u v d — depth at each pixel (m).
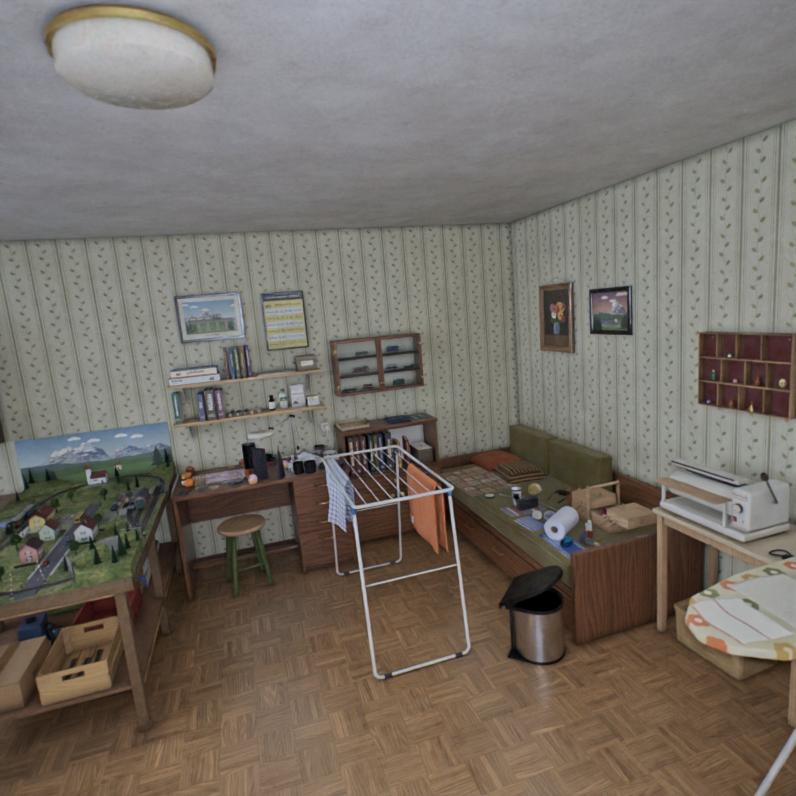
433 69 1.465
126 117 1.614
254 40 1.235
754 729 2.148
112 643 2.466
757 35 1.419
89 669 2.323
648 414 3.240
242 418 3.833
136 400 3.781
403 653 2.814
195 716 2.483
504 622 3.011
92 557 2.277
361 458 4.100
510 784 1.997
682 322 2.904
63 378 3.619
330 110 1.697
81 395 3.668
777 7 1.281
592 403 3.749
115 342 3.688
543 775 2.023
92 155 1.929
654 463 3.245
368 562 3.873
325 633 3.050
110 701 2.631
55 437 3.649
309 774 2.115
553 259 3.971
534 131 2.084
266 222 3.536
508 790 1.973
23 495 3.507
